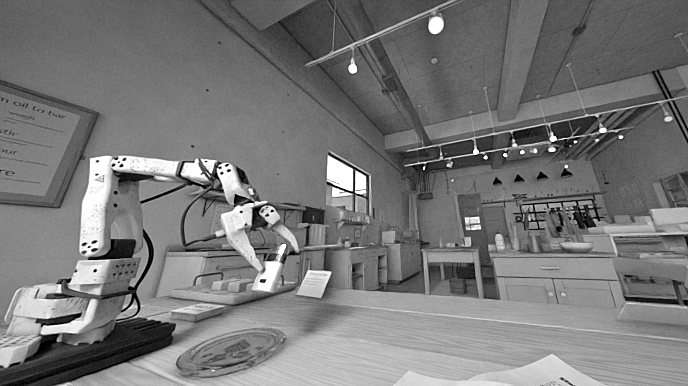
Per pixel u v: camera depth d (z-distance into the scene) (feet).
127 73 5.131
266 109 8.666
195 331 1.307
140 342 1.040
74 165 4.217
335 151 12.797
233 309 1.745
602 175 21.426
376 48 8.562
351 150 14.594
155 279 5.074
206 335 1.244
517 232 24.035
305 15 9.327
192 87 6.351
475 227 24.845
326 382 0.795
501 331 1.198
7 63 3.767
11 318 0.887
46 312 0.831
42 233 3.843
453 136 17.401
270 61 9.148
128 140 4.989
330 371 0.862
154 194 5.266
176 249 5.459
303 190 9.922
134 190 1.096
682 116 12.797
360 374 0.838
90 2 4.753
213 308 1.583
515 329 1.220
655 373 0.799
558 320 1.332
